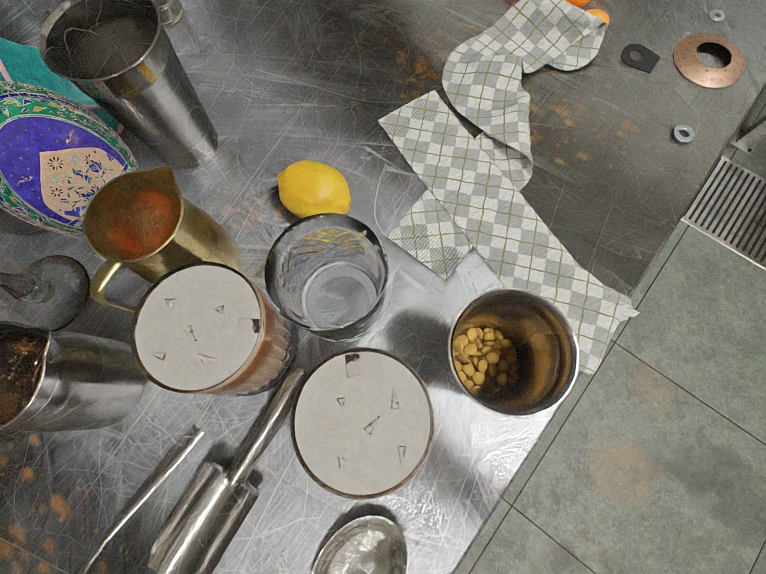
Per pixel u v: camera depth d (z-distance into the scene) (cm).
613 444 110.2
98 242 27.5
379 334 34.8
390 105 41.3
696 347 116.7
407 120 40.3
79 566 30.6
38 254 37.8
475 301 24.8
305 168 33.5
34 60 36.9
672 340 117.4
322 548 30.4
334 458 23.1
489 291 24.8
